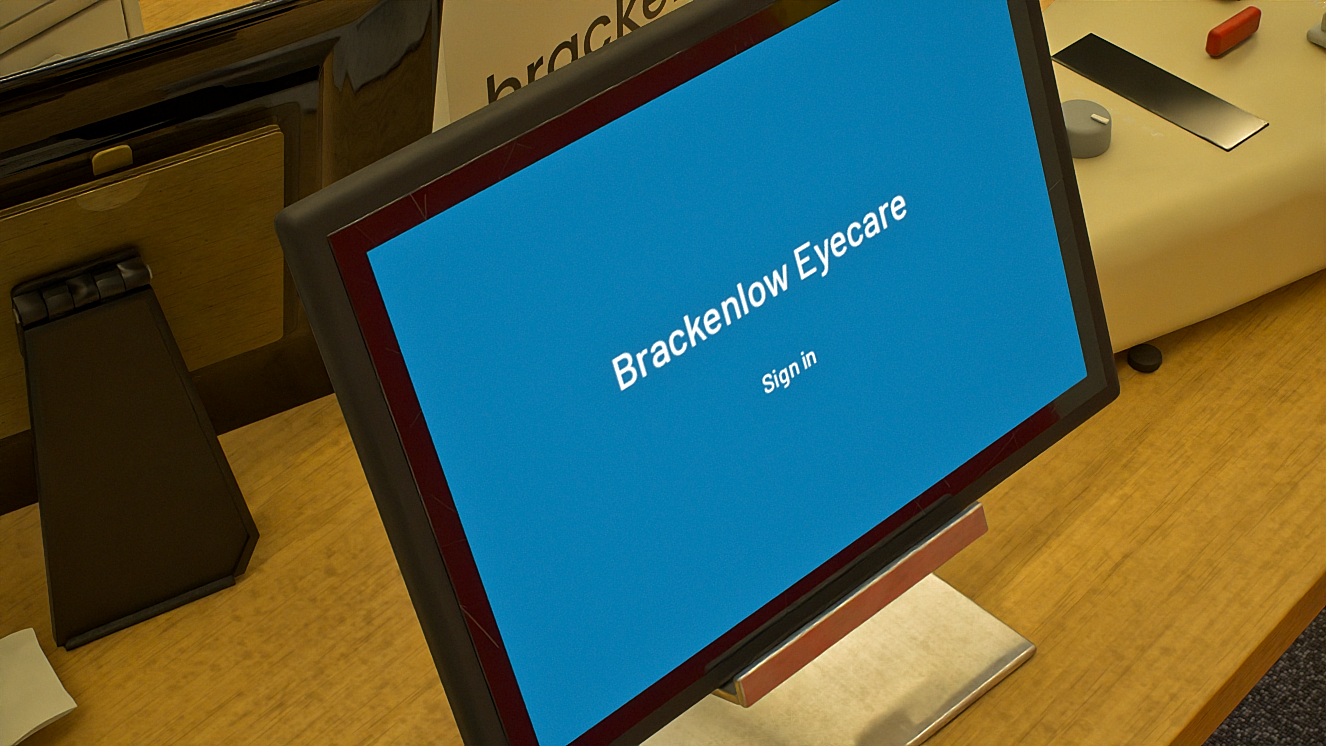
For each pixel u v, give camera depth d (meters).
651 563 0.601
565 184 0.563
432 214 0.540
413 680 0.694
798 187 0.612
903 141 0.634
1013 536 0.739
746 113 0.597
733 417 0.611
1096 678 0.693
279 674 0.696
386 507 0.550
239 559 0.721
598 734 0.599
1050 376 0.689
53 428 0.667
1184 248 0.772
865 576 0.654
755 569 0.625
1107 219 0.763
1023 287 0.675
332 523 0.744
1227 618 0.712
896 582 0.651
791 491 0.629
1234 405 0.786
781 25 0.600
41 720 0.666
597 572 0.590
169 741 0.676
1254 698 1.640
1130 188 0.775
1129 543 0.736
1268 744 1.608
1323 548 0.734
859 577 0.652
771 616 0.632
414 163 0.536
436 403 0.549
